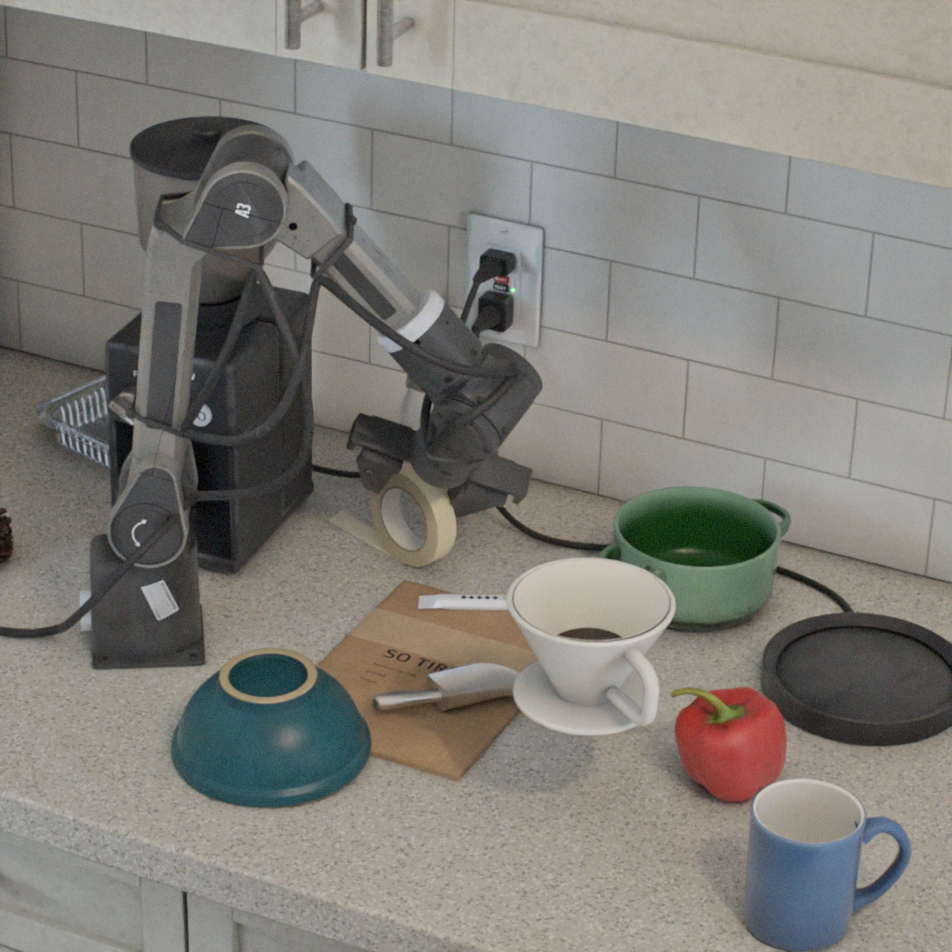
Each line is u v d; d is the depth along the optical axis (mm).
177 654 2231
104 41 2508
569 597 2006
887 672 2216
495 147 2380
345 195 2467
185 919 2092
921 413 2313
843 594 2351
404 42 2008
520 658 2242
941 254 2243
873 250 2268
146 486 2142
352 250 2072
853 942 1935
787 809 1951
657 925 1947
